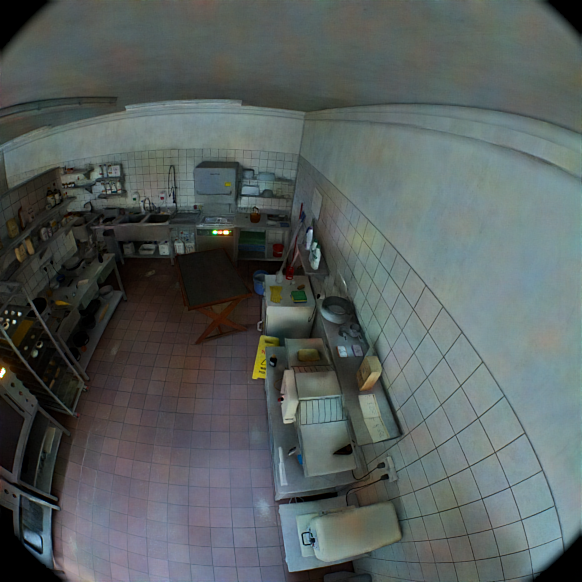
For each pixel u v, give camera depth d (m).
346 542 0.771
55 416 1.741
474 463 0.622
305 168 3.682
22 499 0.564
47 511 0.759
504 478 0.470
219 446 2.105
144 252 4.211
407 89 0.778
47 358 1.607
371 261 1.601
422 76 0.555
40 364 1.525
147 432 2.028
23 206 1.581
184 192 4.263
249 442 2.199
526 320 0.547
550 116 0.330
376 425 1.155
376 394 1.319
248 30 0.417
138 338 2.980
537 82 0.227
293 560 1.020
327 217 2.564
